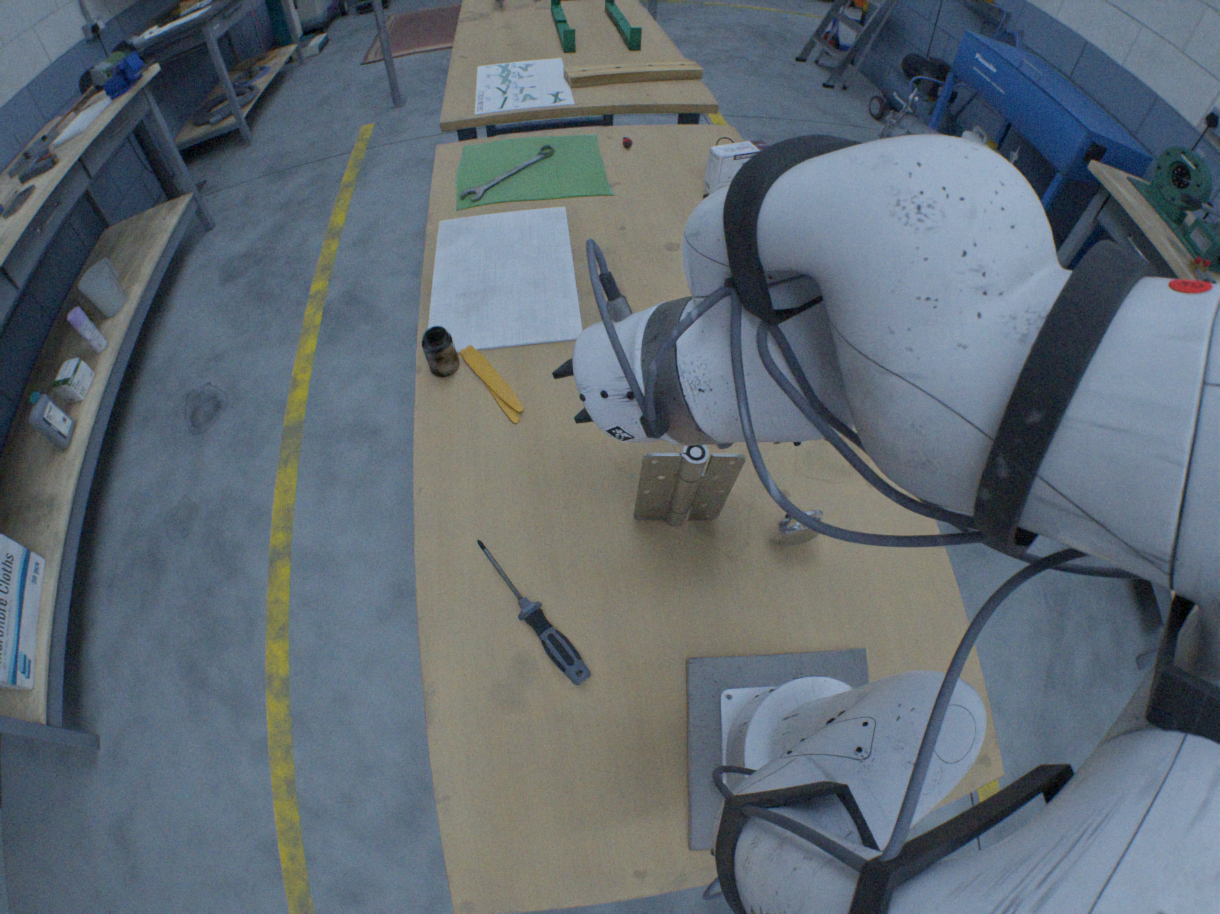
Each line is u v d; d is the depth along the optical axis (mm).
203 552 1374
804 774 238
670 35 3079
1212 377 65
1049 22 1412
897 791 221
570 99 1032
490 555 565
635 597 564
